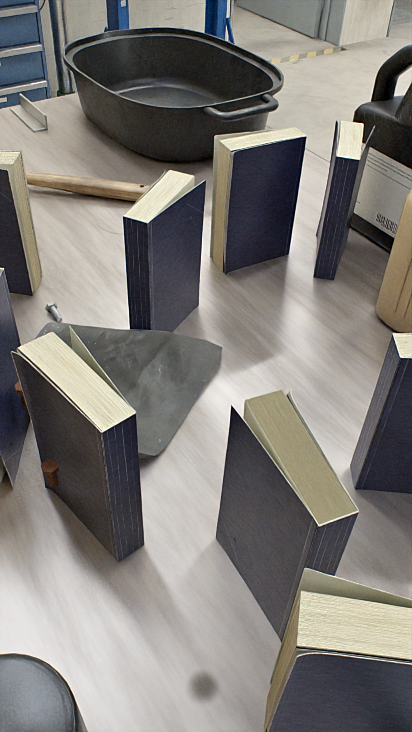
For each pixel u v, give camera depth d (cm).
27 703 24.5
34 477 60.1
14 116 120.8
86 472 48.5
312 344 75.8
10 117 120.4
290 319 79.1
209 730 44.7
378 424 53.9
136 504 50.3
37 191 99.9
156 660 48.2
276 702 39.1
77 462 49.1
